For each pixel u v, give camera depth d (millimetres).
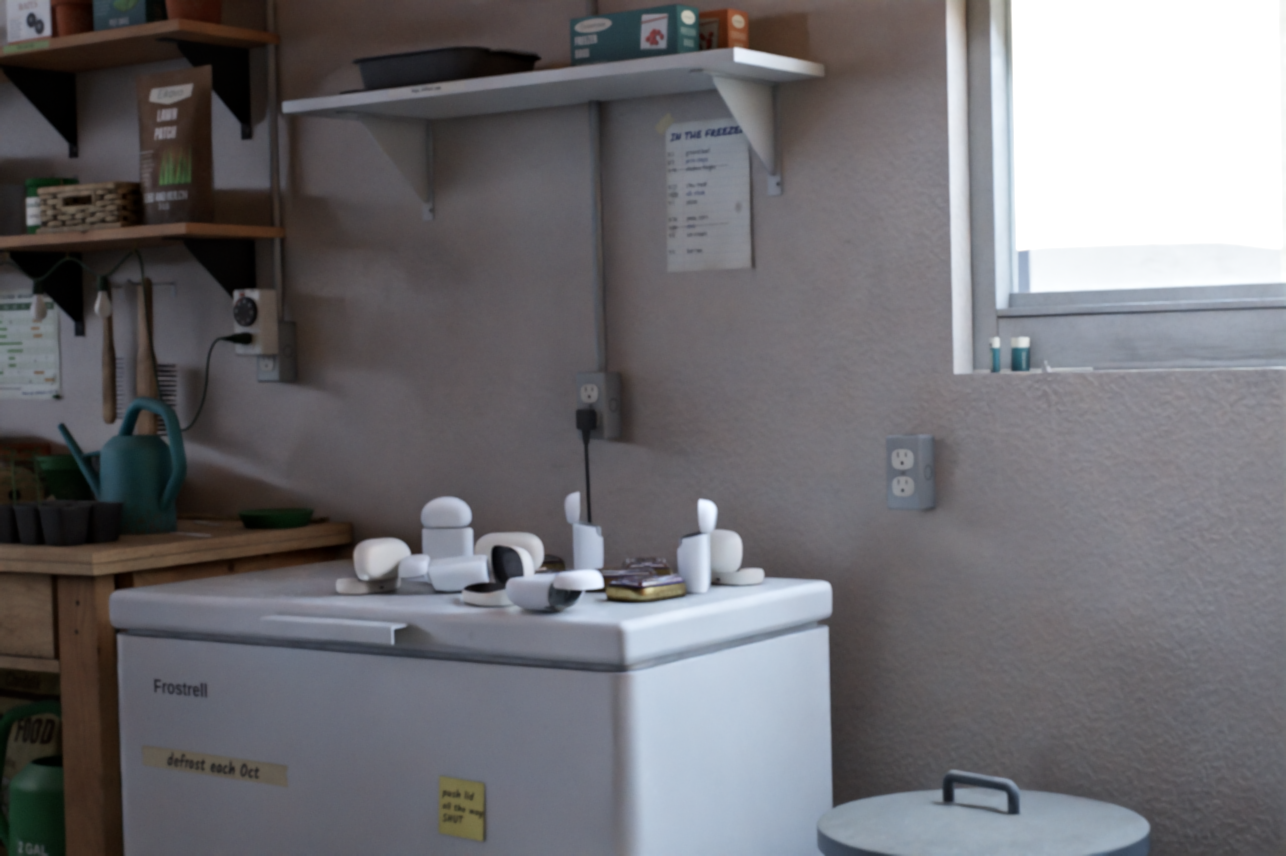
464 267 3598
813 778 3038
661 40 3147
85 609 3343
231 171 3898
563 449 3496
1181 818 2924
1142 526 2938
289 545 3631
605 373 3388
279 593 3098
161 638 3142
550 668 2736
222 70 3822
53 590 3388
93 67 4048
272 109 3804
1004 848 2617
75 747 3369
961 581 3097
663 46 3145
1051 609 3019
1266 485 2838
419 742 2866
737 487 3308
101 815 3340
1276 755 2845
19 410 4257
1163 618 2926
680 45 3135
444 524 3141
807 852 3024
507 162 3537
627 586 2870
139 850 3185
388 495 3715
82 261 4135
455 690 2826
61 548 3367
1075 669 3003
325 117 3550
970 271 3134
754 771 2910
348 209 3741
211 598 3081
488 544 3093
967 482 3085
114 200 3772
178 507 4012
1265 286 2930
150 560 3379
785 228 3241
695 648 2801
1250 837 2870
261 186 3857
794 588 3011
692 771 2786
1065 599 3007
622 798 2684
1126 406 2944
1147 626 2940
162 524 3609
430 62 3327
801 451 3240
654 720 2716
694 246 3331
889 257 3143
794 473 3249
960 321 3107
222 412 3936
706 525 2944
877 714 3184
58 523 3394
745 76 3157
